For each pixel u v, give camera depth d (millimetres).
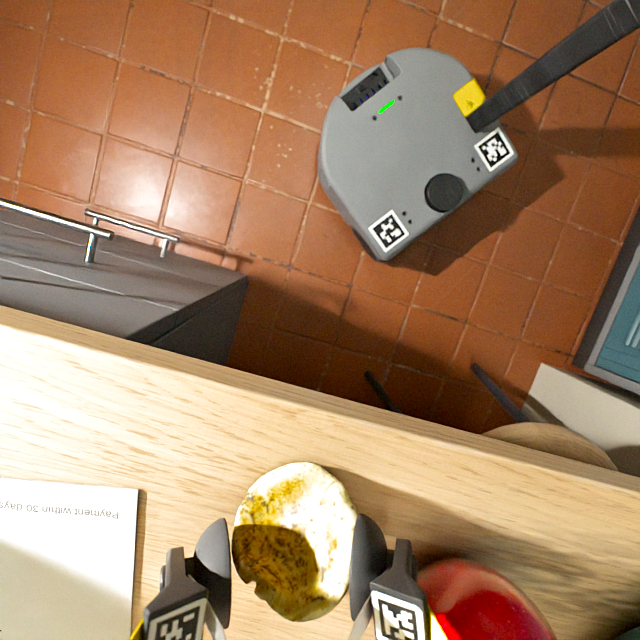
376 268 920
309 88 830
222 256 885
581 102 883
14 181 818
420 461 197
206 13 785
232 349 928
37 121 798
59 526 186
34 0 753
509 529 210
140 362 176
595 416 799
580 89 877
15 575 189
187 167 840
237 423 185
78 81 790
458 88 705
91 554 190
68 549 188
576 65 456
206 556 146
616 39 396
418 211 744
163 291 424
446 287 943
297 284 911
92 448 181
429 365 980
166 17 781
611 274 966
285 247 893
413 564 154
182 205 855
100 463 183
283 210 876
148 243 864
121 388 176
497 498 205
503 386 1009
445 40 834
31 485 180
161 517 191
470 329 970
